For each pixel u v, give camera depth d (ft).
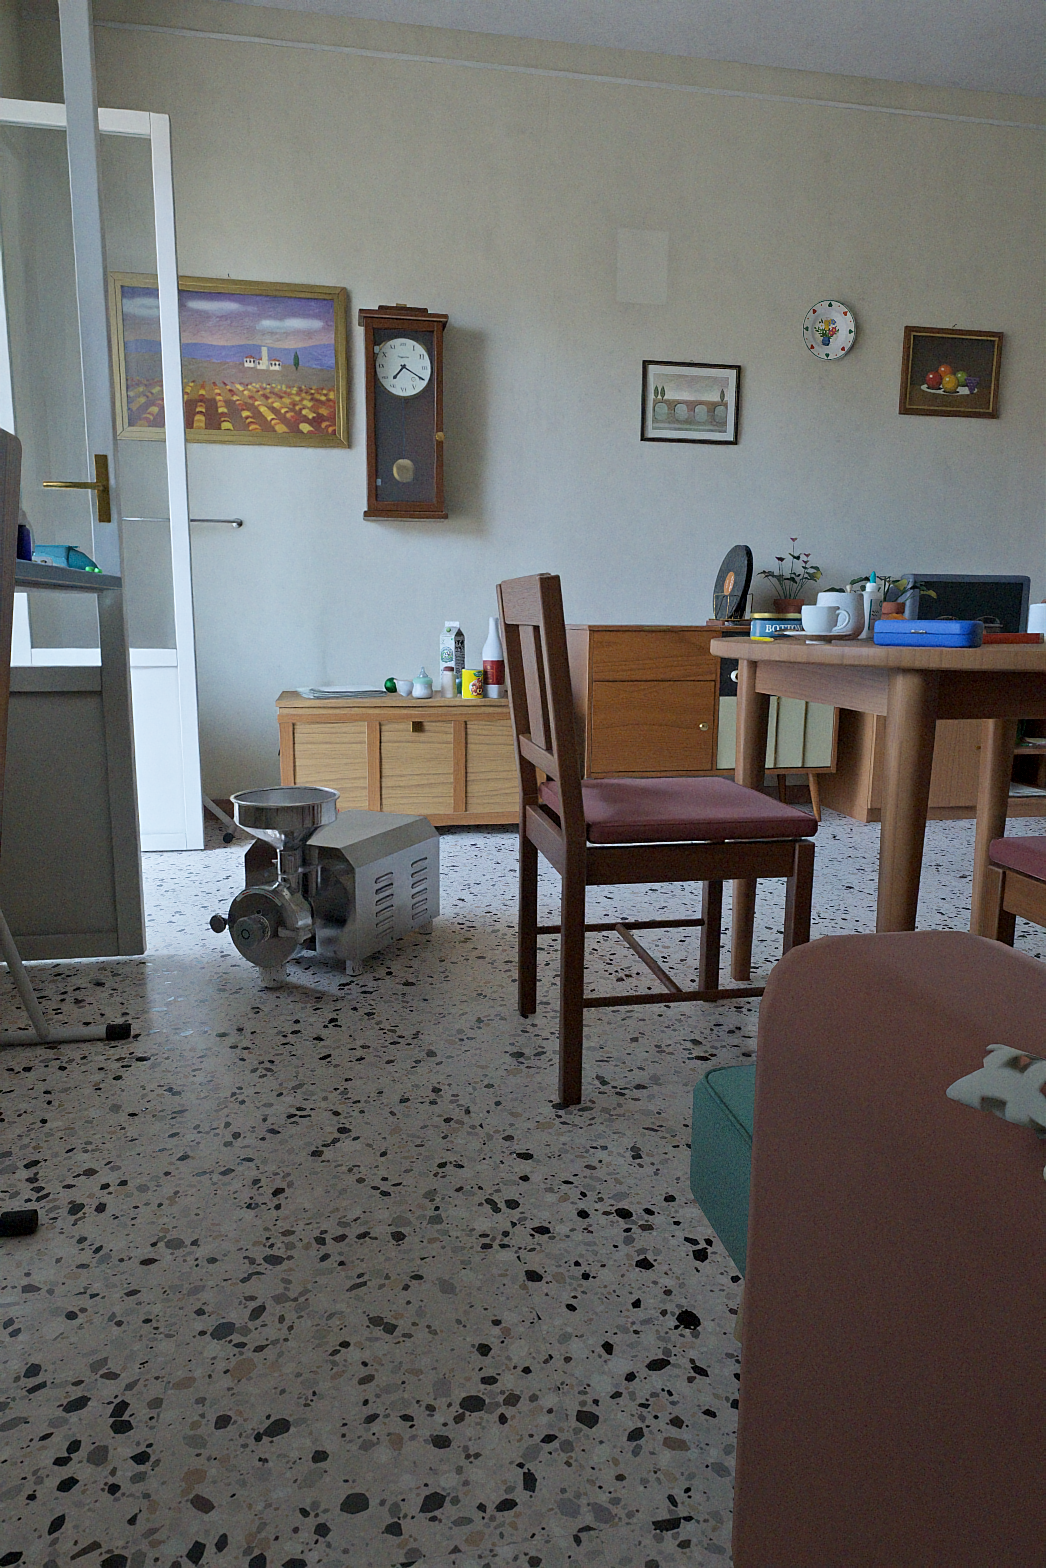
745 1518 2.013
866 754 12.605
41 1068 5.682
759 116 12.317
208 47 11.097
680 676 11.938
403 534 12.376
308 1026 6.291
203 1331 3.616
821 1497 1.681
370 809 11.339
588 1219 4.307
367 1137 4.965
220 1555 2.758
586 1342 3.578
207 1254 4.050
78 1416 3.230
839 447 13.223
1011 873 4.709
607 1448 3.124
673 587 13.128
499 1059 5.848
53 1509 2.895
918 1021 1.528
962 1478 1.288
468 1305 3.764
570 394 12.463
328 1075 5.627
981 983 1.633
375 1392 3.340
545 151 11.928
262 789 7.234
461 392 12.218
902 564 13.670
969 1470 1.273
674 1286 3.881
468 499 12.449
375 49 11.408
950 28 11.426
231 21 11.096
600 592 12.958
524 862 6.327
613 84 11.942
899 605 7.134
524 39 11.678
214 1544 2.790
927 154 12.781
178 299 9.906
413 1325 3.656
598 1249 4.103
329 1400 3.304
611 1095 5.421
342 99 11.432
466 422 12.288
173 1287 3.850
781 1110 1.802
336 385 11.874
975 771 12.753
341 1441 3.141
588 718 11.815
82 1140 4.913
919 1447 1.385
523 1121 5.135
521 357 12.278
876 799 12.560
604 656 11.723
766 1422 1.899
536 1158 4.786
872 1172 1.493
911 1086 1.432
